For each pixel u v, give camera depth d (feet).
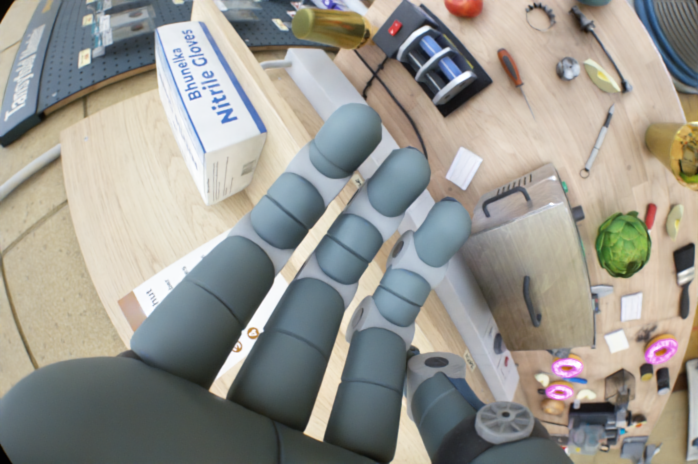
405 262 0.341
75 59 0.447
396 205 0.329
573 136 0.863
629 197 0.719
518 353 1.849
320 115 1.393
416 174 0.300
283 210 0.283
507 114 1.091
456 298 1.398
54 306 0.380
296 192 0.284
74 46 0.420
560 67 0.648
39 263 0.361
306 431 0.793
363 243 0.337
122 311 0.555
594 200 0.912
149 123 0.773
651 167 0.543
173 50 0.465
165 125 0.824
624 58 0.413
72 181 0.495
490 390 1.602
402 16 0.946
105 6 0.471
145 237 0.686
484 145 1.297
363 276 0.665
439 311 1.479
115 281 0.567
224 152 0.552
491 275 0.998
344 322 0.961
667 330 0.581
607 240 0.712
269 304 0.913
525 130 1.062
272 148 0.654
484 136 1.266
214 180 0.649
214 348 0.171
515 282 0.916
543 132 0.988
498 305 1.042
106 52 0.595
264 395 0.175
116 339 0.542
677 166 0.275
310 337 0.246
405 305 0.328
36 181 0.377
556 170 0.942
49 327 0.336
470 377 1.486
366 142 0.264
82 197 0.525
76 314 0.449
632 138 0.585
